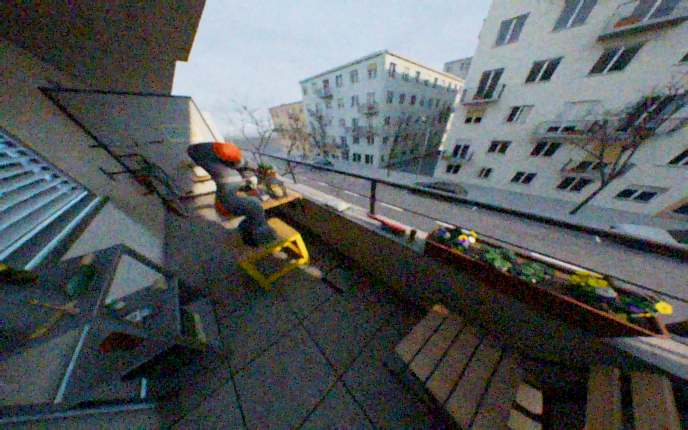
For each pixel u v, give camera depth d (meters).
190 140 2.686
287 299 1.219
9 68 1.529
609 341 0.469
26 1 1.164
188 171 2.853
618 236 0.444
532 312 0.590
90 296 0.496
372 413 0.726
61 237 0.869
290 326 1.053
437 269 0.812
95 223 1.164
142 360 0.593
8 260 0.705
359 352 0.922
